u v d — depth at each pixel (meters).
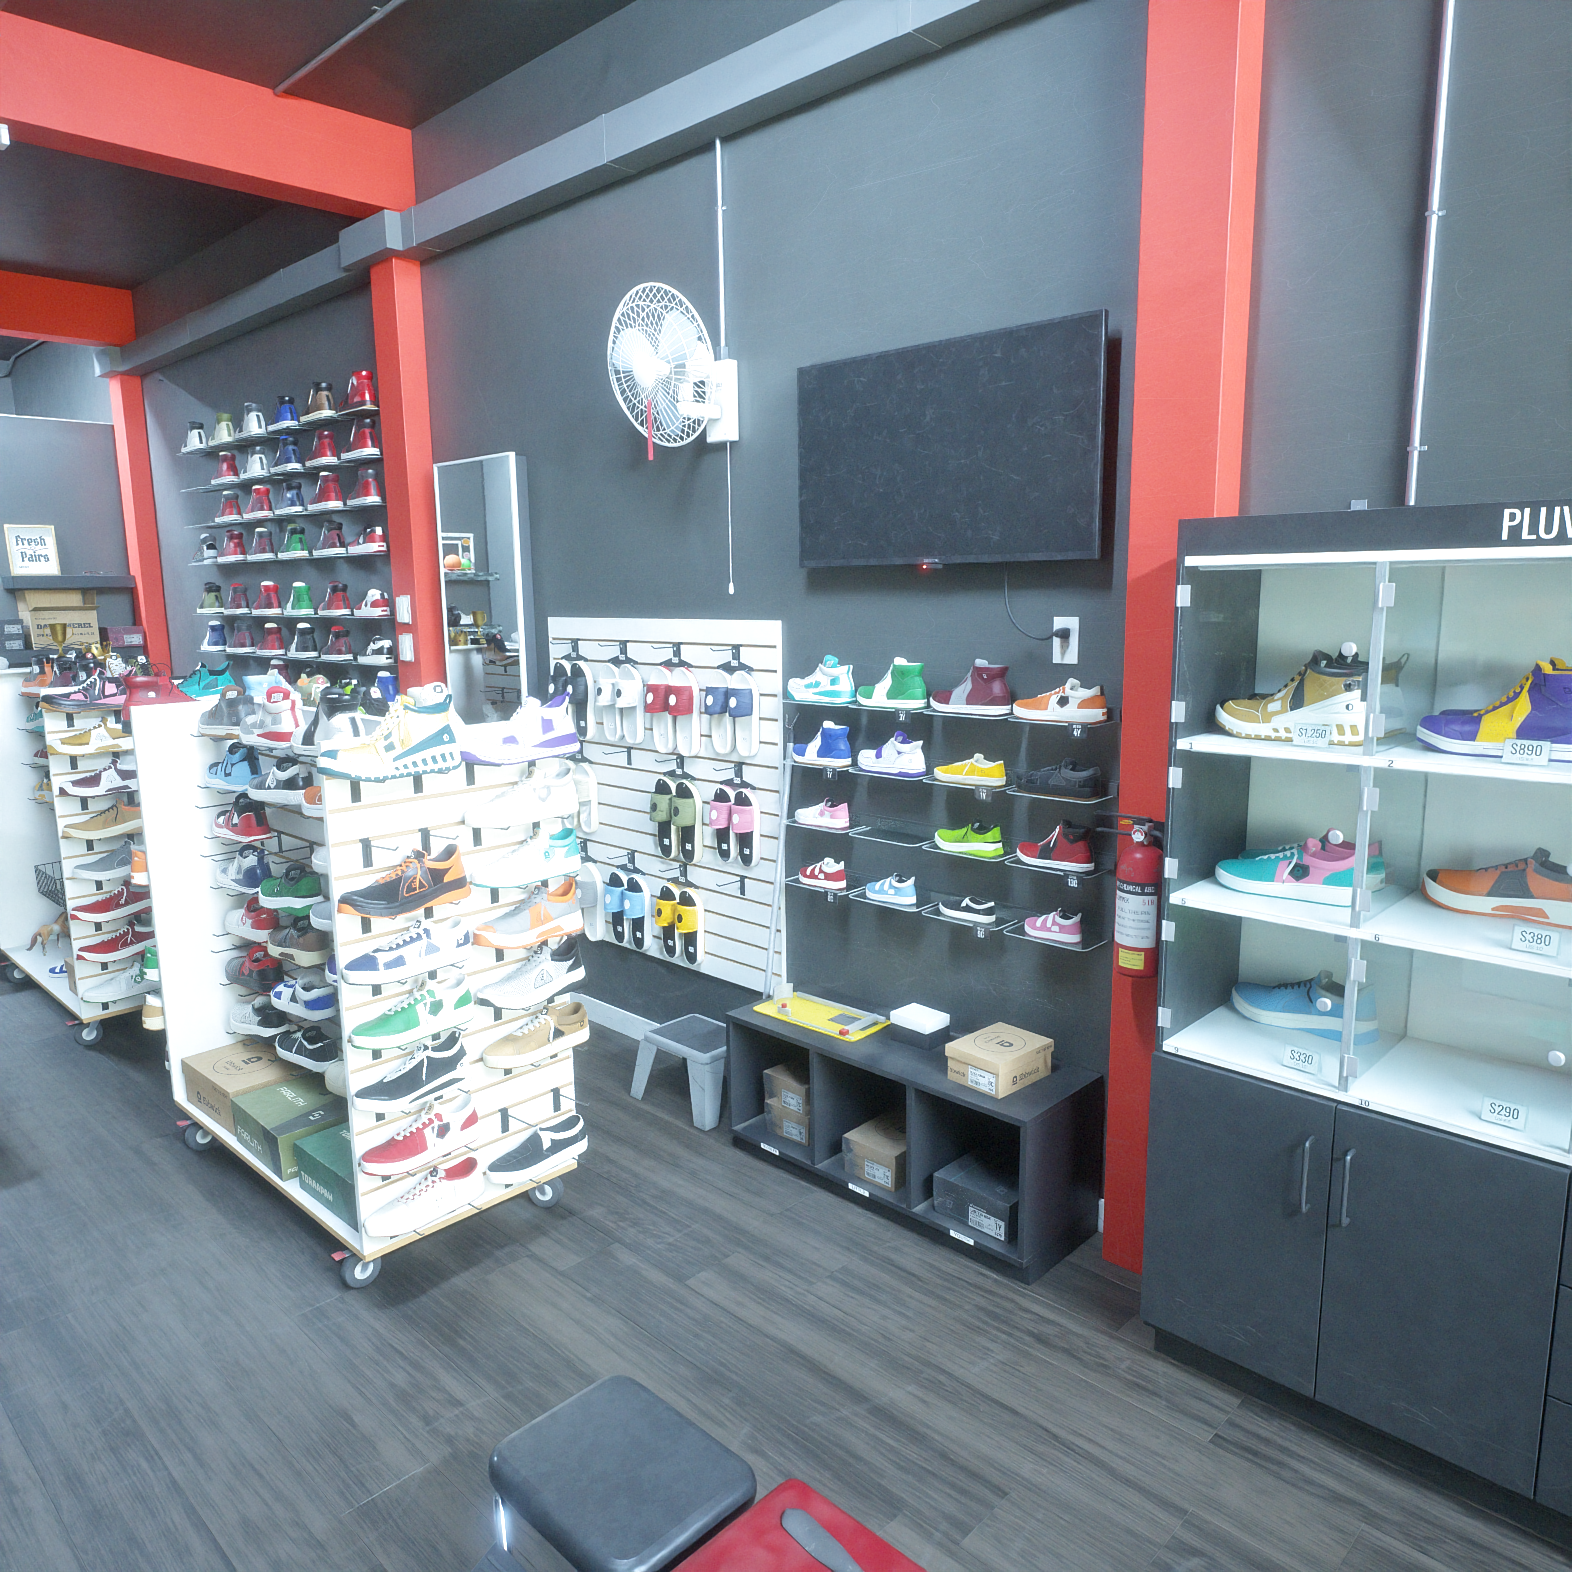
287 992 3.256
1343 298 2.334
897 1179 3.094
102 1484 2.217
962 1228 2.913
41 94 3.739
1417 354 2.237
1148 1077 2.746
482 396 4.530
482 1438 2.323
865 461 3.138
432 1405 2.419
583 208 3.951
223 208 5.542
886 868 3.392
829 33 2.975
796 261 3.322
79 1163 3.472
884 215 3.088
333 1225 2.845
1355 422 2.349
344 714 2.831
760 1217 3.121
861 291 3.175
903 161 3.023
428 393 4.805
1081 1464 2.232
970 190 2.896
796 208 3.296
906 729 3.270
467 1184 2.788
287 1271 2.904
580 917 2.946
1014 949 3.112
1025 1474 2.209
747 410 3.538
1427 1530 2.066
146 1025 3.537
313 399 5.251
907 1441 2.298
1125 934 2.605
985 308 2.911
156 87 3.970
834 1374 2.497
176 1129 3.684
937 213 2.972
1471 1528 2.069
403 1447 2.302
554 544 4.328
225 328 5.851
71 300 6.795
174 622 7.258
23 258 6.314
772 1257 2.935
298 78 4.099
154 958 3.519
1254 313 2.458
